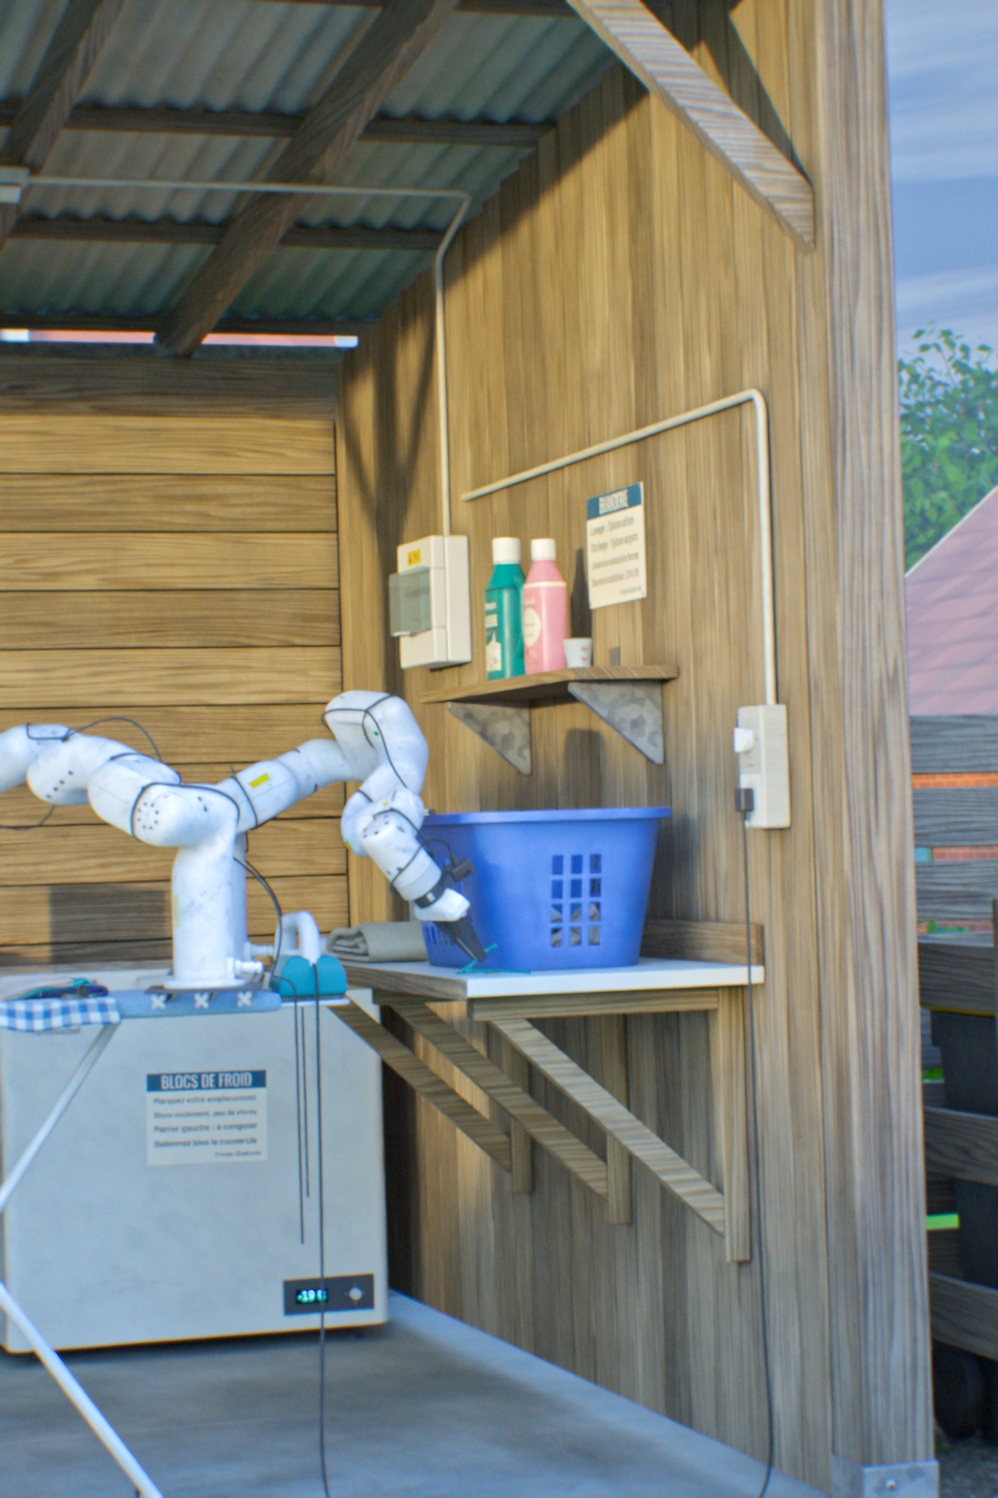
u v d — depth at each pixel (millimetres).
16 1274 6891
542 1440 5910
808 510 5090
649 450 5766
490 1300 6779
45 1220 6912
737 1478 5516
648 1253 5859
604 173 5959
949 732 6101
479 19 6162
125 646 7647
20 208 6584
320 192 6535
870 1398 4967
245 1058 7059
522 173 6416
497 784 6659
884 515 5023
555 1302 6372
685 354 5588
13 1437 6098
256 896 7725
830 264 5008
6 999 5182
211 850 4945
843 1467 5031
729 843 5441
